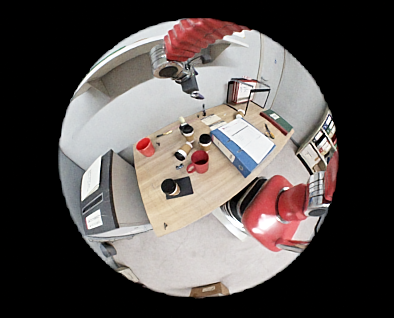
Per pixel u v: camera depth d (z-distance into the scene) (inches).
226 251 27.30
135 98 16.58
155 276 17.20
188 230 34.90
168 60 4.14
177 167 19.05
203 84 23.06
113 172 14.19
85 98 6.64
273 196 11.36
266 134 22.48
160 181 18.08
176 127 26.62
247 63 20.35
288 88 34.66
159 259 25.43
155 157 21.47
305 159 39.86
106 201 9.51
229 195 15.47
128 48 3.41
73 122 6.66
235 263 22.37
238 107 30.84
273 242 7.22
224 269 21.12
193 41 2.52
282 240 6.14
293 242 3.86
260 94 38.74
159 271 20.32
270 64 21.61
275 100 52.67
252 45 12.47
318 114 20.39
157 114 23.69
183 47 2.98
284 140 20.84
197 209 14.73
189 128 19.62
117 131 19.38
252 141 17.56
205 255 27.21
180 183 17.23
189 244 30.95
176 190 13.72
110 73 7.72
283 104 47.78
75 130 8.41
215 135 19.43
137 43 3.47
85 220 6.24
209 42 2.69
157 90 18.32
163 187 12.87
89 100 8.03
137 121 21.51
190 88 9.42
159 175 18.83
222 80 24.28
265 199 11.53
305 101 27.02
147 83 15.47
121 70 9.08
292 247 3.27
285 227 7.91
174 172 18.93
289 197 8.44
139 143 20.12
